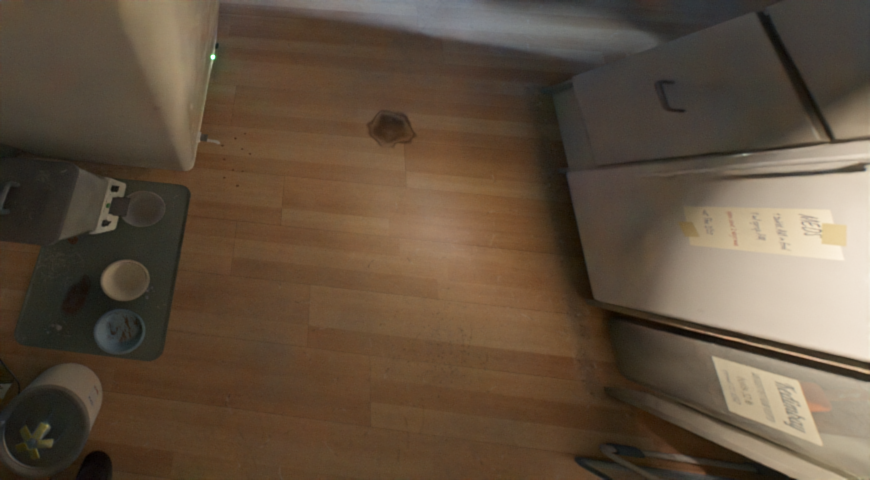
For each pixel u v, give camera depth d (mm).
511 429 661
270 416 675
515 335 717
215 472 646
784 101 511
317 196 829
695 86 609
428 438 658
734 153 562
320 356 710
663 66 658
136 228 807
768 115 524
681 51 636
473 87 927
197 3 294
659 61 666
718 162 559
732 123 559
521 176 837
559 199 816
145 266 776
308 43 989
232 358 712
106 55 209
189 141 515
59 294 759
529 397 678
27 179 480
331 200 825
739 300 515
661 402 634
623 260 661
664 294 597
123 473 648
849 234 437
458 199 820
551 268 762
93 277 770
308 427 668
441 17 1012
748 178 525
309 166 857
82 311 746
